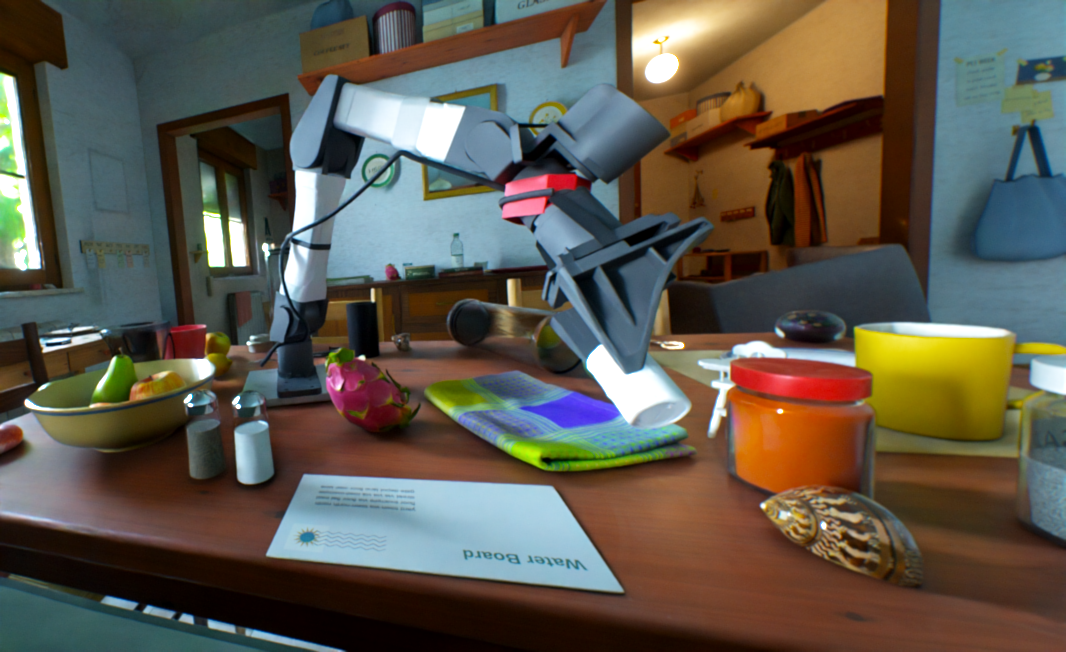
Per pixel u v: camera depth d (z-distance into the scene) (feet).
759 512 0.913
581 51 7.151
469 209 7.994
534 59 7.387
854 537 0.729
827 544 0.751
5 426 1.740
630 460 1.141
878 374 1.218
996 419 1.088
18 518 1.157
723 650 0.638
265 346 3.376
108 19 8.545
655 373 0.889
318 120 1.723
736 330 6.584
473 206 7.966
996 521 0.827
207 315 12.754
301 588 0.872
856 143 9.598
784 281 6.299
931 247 6.033
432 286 6.953
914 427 1.163
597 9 6.473
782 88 11.484
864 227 9.525
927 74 5.851
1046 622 0.615
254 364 2.926
